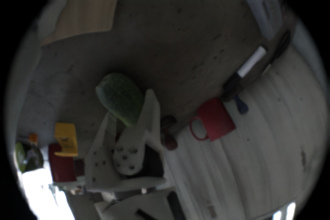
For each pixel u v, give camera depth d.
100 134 0.085
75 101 0.089
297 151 0.111
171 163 0.419
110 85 0.068
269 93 0.211
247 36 0.082
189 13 0.054
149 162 0.055
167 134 0.235
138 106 0.096
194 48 0.093
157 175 0.062
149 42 0.073
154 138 0.073
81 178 0.475
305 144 0.088
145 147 0.060
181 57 0.100
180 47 0.087
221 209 0.240
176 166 0.401
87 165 0.060
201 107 0.250
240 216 0.178
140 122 0.079
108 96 0.069
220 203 0.252
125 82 0.076
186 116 0.291
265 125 0.216
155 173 0.058
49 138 0.109
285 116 0.167
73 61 0.052
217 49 0.100
